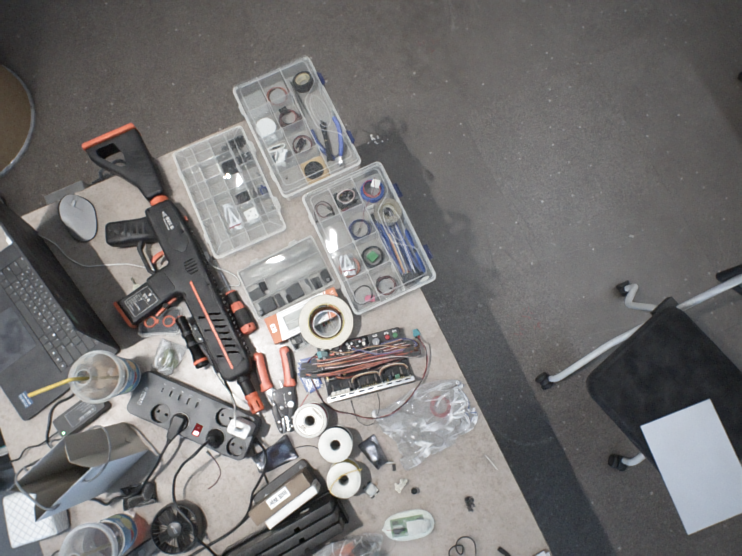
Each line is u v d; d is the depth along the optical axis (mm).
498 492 1094
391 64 2051
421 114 2015
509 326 1875
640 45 2067
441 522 1083
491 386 1838
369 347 1108
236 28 2076
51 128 2001
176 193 1205
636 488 1780
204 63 2049
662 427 1358
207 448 1108
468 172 1974
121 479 1096
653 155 1988
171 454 1105
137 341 1146
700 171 1977
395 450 1108
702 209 1952
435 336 1149
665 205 1954
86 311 1073
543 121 2011
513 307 1886
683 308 1452
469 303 1889
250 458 1104
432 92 2030
